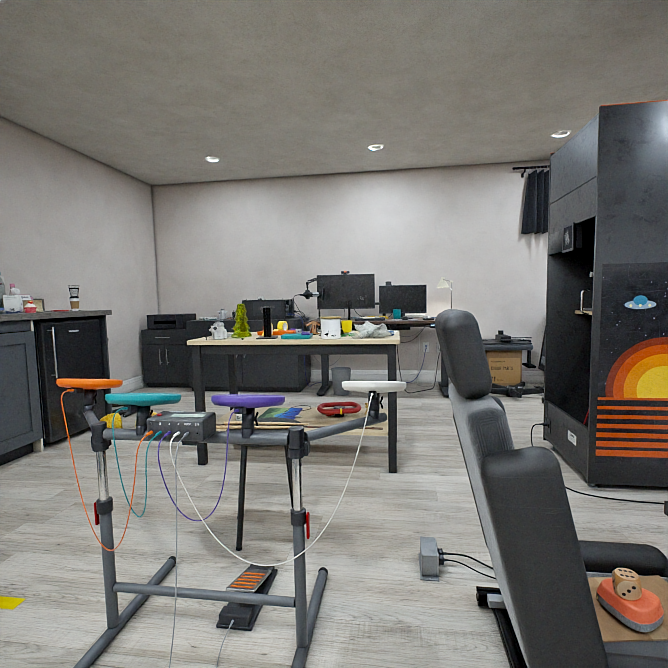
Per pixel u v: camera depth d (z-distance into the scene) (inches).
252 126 135.69
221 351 96.94
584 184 83.03
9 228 127.61
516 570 31.84
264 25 85.96
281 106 122.09
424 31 88.97
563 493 30.96
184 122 131.61
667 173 75.50
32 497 84.81
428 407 147.69
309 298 176.00
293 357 172.96
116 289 175.93
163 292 205.58
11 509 80.00
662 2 81.57
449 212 182.95
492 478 31.55
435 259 185.59
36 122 129.42
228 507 79.04
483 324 185.12
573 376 104.78
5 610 53.51
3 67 99.18
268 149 156.67
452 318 36.26
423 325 170.15
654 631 37.86
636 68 105.37
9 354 101.28
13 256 128.88
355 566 60.87
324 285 178.86
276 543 67.03
